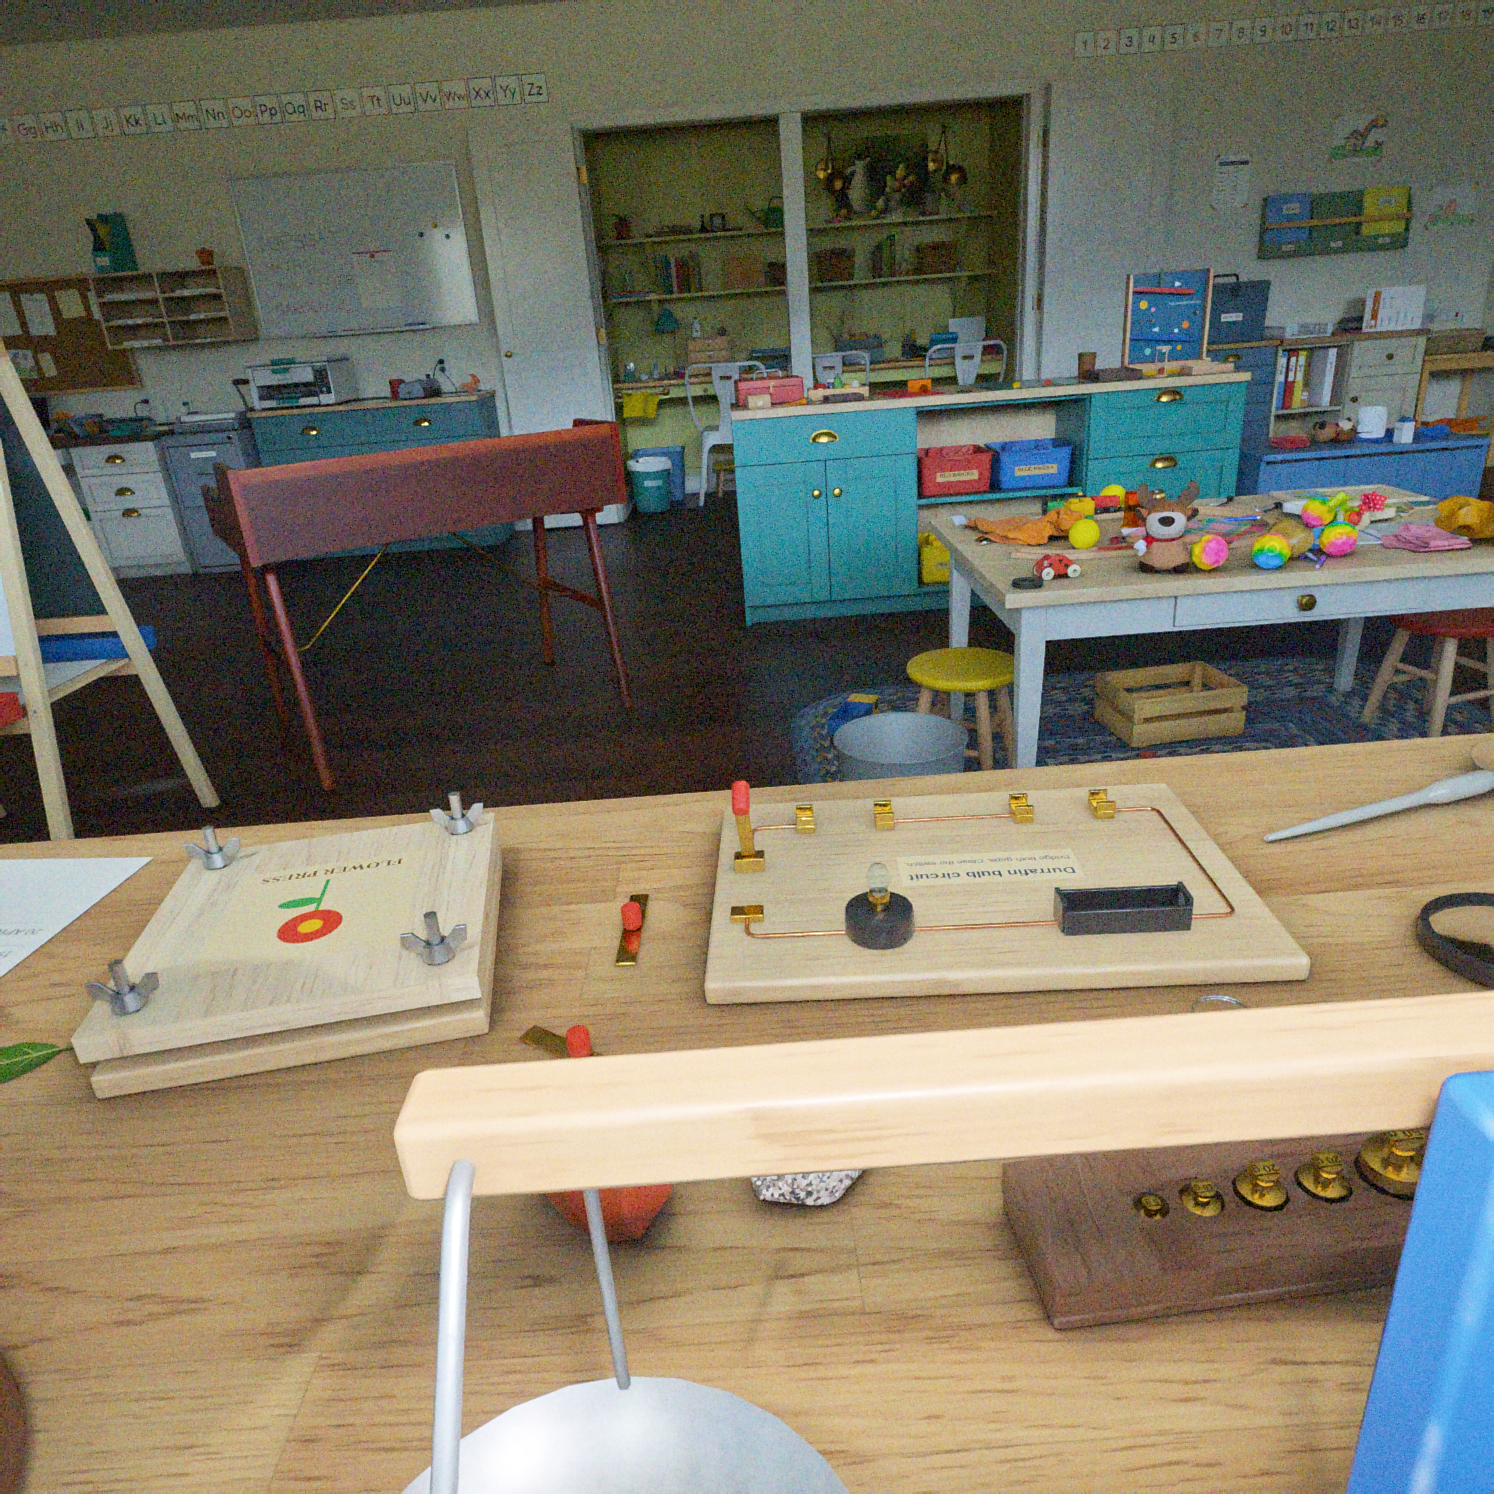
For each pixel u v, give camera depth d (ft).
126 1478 0.922
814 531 12.291
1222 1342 0.966
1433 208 18.470
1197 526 7.897
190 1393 0.993
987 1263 1.063
